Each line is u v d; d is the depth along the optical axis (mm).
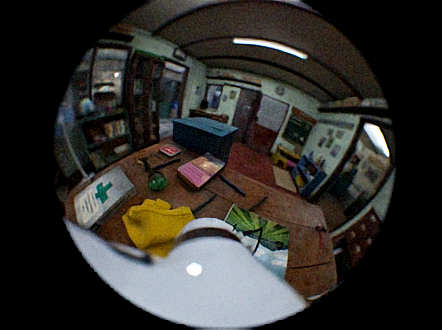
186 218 183
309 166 1667
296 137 2191
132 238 82
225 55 1327
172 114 4037
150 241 93
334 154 924
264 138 2662
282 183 1634
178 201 235
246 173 1664
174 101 4141
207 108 2682
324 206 1142
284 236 159
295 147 2196
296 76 1138
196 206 241
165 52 818
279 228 183
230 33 585
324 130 1318
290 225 222
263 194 347
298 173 1847
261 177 1665
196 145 520
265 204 302
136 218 121
